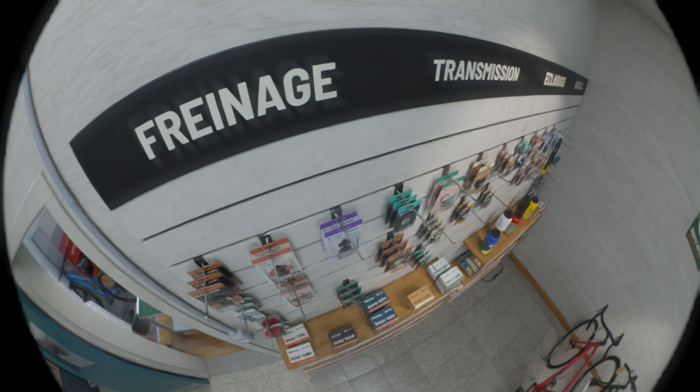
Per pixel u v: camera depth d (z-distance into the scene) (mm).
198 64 190
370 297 904
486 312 1813
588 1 368
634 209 714
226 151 284
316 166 387
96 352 300
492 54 380
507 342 1539
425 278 1048
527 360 1336
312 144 354
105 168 176
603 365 719
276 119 293
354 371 1516
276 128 302
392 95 355
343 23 268
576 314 1312
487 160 662
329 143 368
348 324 895
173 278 418
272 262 411
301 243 510
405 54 310
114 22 88
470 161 635
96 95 130
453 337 1682
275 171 353
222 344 1579
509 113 574
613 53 525
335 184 437
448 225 895
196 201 309
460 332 1708
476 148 604
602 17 433
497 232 1010
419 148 483
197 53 202
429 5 289
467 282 1301
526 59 437
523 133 720
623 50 418
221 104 239
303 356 713
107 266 267
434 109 424
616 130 772
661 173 401
